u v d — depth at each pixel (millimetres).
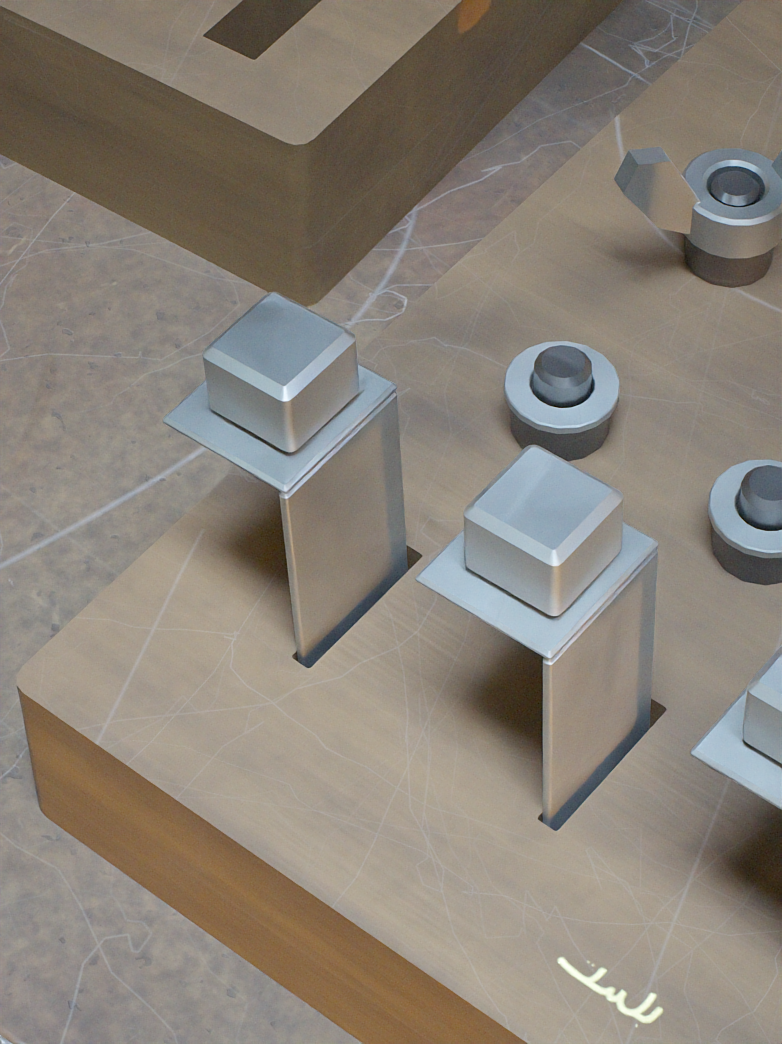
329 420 354
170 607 379
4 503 430
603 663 346
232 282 455
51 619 417
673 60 482
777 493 370
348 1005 368
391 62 432
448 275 413
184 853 372
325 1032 375
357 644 375
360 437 356
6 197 468
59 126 457
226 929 379
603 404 386
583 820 357
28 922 387
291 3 455
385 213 455
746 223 397
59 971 382
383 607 378
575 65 482
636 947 346
